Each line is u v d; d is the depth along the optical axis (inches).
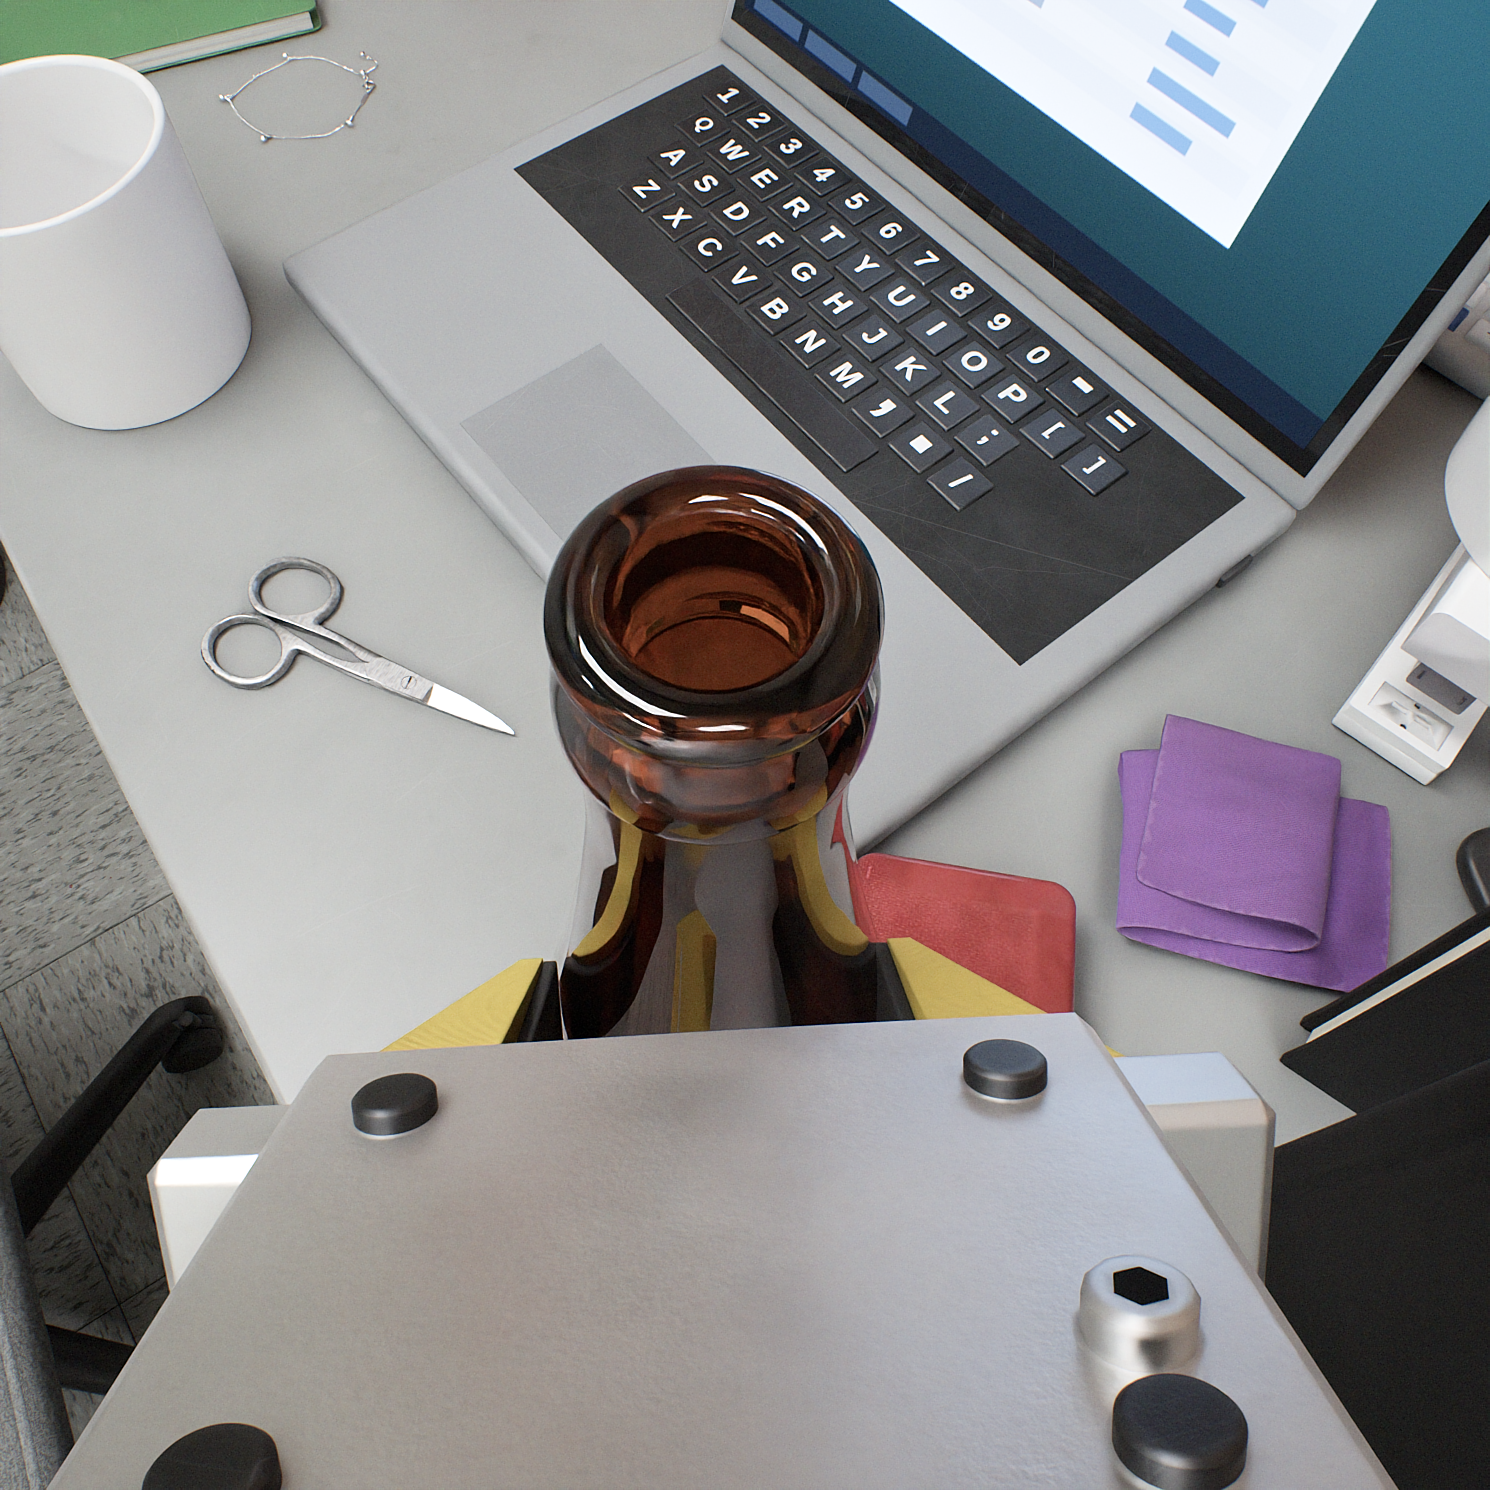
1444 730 15.41
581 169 19.87
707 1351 2.52
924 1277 2.71
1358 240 14.88
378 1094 3.49
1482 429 13.54
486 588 16.97
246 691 16.20
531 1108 3.50
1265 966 14.31
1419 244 14.37
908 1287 2.68
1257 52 14.88
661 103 20.62
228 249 19.90
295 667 16.37
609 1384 2.44
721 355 18.09
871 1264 2.76
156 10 22.10
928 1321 2.57
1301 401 16.20
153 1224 39.90
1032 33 17.01
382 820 15.38
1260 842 14.39
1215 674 16.41
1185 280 16.76
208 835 15.27
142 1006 43.17
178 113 21.46
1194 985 14.49
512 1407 2.39
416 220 19.32
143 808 15.43
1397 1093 12.88
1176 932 14.42
